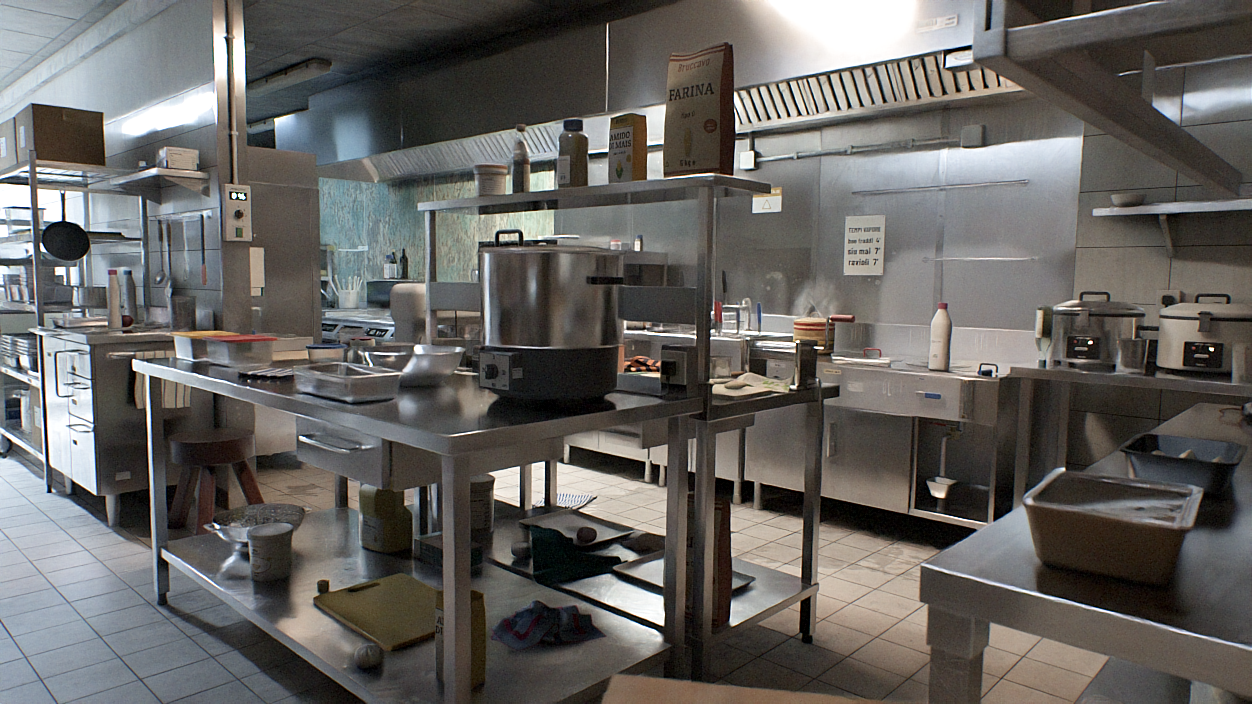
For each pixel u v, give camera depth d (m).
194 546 2.874
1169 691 1.288
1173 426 1.624
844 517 4.096
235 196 3.924
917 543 3.702
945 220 4.131
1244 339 2.984
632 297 2.294
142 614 2.823
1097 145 3.648
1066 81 0.881
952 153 4.088
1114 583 0.763
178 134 4.246
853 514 4.151
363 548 2.876
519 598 2.445
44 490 4.410
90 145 4.447
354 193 8.161
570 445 5.238
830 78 4.259
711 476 2.194
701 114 2.187
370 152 5.891
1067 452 3.747
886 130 4.318
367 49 5.637
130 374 3.775
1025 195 3.865
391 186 7.683
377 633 2.158
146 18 4.429
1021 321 3.910
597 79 4.287
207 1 3.891
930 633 0.814
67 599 2.945
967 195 4.050
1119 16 0.682
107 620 2.771
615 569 2.703
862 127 4.410
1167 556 0.741
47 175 4.816
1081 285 3.724
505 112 4.821
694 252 5.248
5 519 3.886
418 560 2.761
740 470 4.256
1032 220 3.851
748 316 4.882
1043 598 0.733
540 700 1.855
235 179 3.939
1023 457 3.319
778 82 3.579
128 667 2.446
